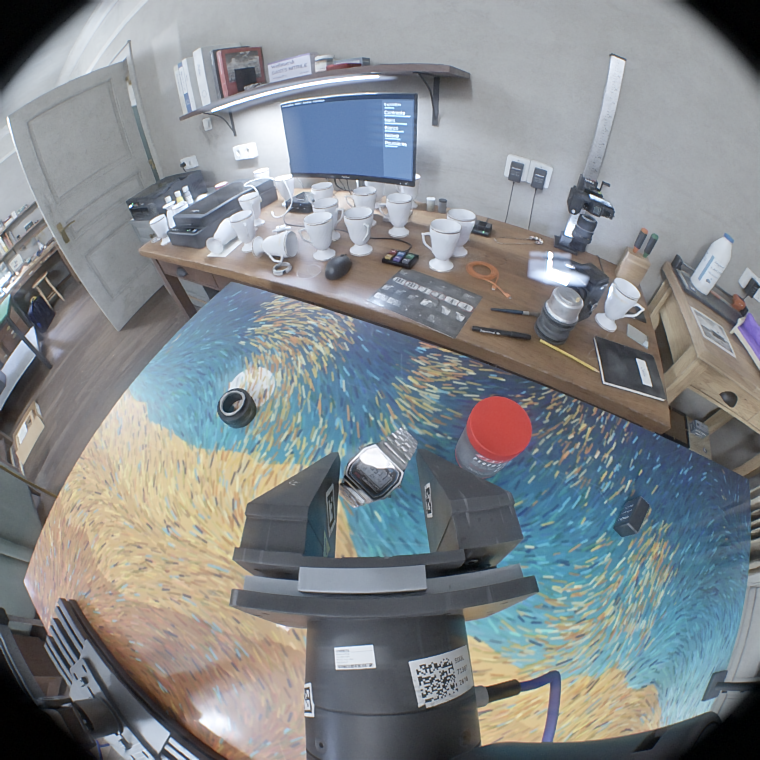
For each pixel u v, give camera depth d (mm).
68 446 1172
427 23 488
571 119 589
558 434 400
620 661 184
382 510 347
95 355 1641
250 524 92
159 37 526
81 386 1461
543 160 757
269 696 193
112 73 610
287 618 76
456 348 652
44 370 1577
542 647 227
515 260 824
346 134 766
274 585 76
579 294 594
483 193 971
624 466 359
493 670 218
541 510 336
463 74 571
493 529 91
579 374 567
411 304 692
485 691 67
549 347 613
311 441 403
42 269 1983
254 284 824
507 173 836
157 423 415
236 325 547
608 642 208
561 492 348
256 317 558
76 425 1268
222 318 562
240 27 563
